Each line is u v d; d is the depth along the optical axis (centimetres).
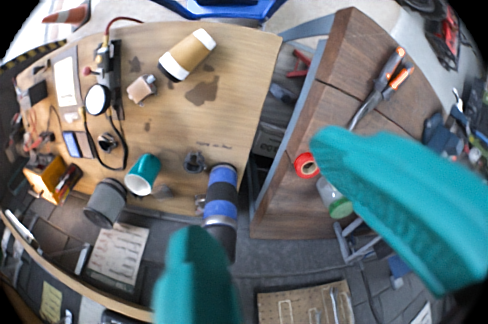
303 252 61.4
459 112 13.4
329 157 5.1
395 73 19.5
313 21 26.7
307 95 30.6
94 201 37.6
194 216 62.5
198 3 45.2
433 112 22.9
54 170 34.1
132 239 48.2
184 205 57.5
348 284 51.0
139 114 33.4
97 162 42.0
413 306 34.8
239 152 42.8
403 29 48.3
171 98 31.9
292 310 40.3
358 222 44.6
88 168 43.4
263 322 36.4
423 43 47.0
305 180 39.4
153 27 20.3
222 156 43.4
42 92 18.0
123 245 45.2
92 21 43.4
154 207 58.5
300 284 50.3
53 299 15.0
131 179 38.5
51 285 18.4
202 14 51.9
